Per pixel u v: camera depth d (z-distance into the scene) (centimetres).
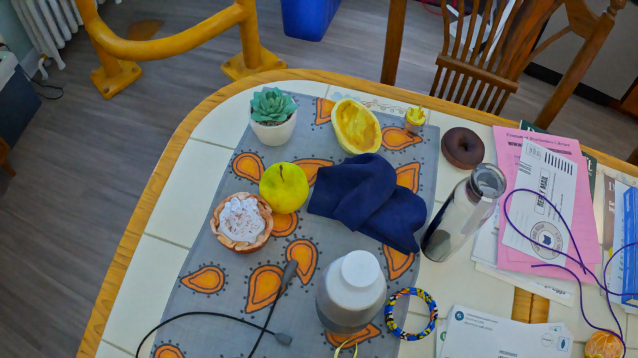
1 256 135.9
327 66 187.3
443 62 89.3
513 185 70.4
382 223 65.1
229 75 179.8
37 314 126.1
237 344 57.5
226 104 79.0
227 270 63.1
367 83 82.4
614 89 164.9
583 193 70.0
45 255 138.2
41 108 174.6
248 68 179.7
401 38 89.1
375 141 72.6
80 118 171.2
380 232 65.1
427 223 67.9
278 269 63.5
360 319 45.5
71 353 120.6
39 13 160.8
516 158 73.3
